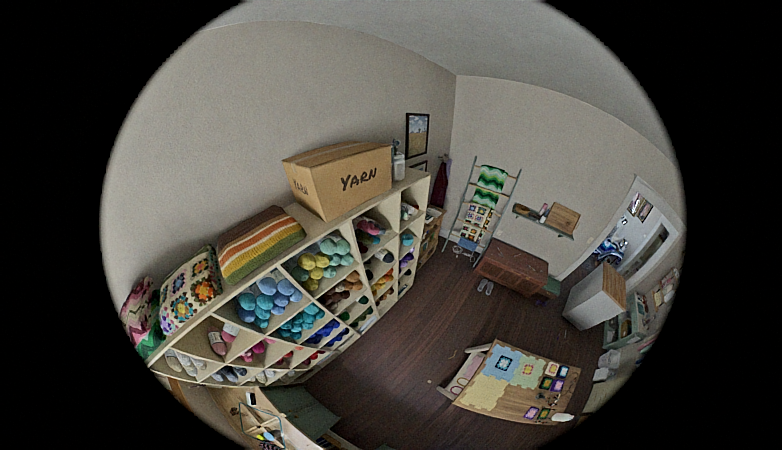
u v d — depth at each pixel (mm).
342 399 945
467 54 660
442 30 381
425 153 1571
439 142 1736
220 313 321
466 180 2176
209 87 189
